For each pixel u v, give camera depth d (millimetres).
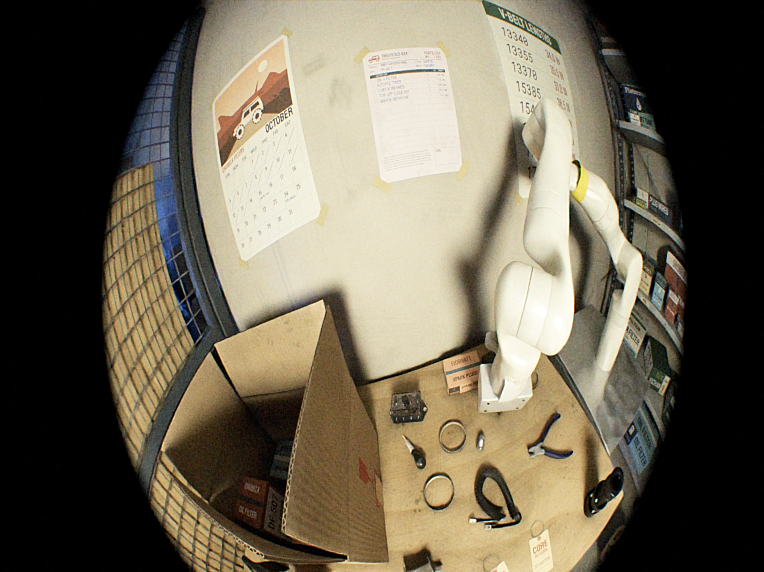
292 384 340
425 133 379
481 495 250
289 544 207
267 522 179
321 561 83
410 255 483
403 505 290
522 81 314
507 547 152
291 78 284
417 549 211
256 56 224
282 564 161
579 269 574
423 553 202
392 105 349
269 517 191
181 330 247
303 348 318
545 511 162
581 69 218
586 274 593
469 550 181
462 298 544
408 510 280
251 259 431
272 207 395
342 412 251
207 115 238
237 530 65
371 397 537
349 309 518
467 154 403
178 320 251
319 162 378
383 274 493
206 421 207
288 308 497
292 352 318
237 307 474
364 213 434
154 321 155
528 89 322
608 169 392
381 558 180
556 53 232
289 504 79
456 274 515
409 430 429
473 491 272
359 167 395
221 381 293
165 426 110
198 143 260
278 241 428
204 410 213
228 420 274
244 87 253
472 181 428
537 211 176
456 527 227
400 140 381
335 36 259
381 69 312
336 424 216
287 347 314
